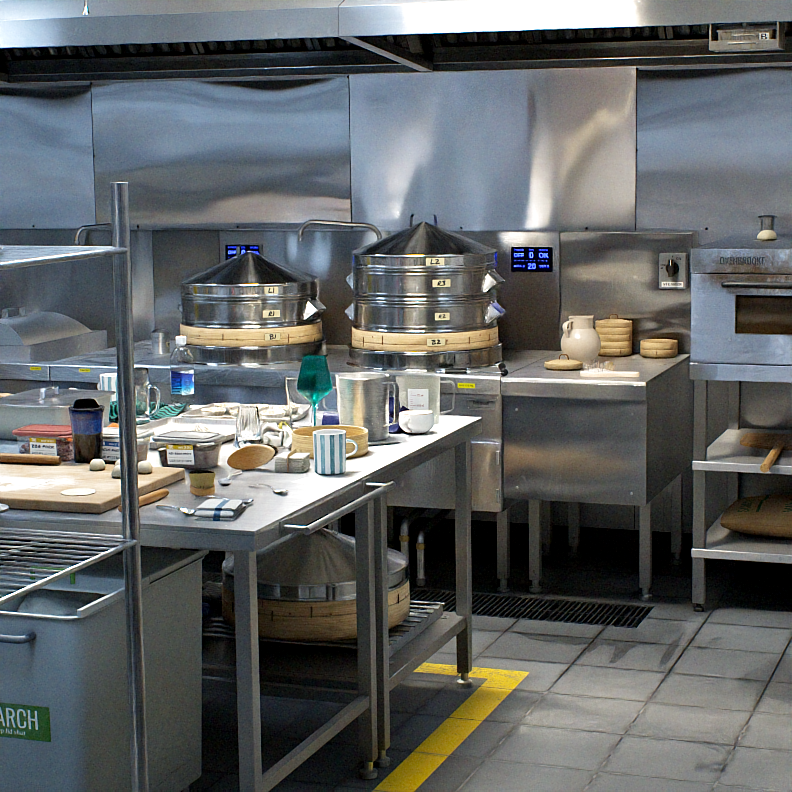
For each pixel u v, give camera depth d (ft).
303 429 15.589
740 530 20.493
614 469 19.878
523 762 15.394
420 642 16.483
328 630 16.035
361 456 15.226
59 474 14.118
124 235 8.351
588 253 22.235
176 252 24.138
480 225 23.052
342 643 16.485
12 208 25.329
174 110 24.281
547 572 22.087
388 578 16.307
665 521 22.758
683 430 21.736
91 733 12.383
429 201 23.239
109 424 17.138
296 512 13.064
